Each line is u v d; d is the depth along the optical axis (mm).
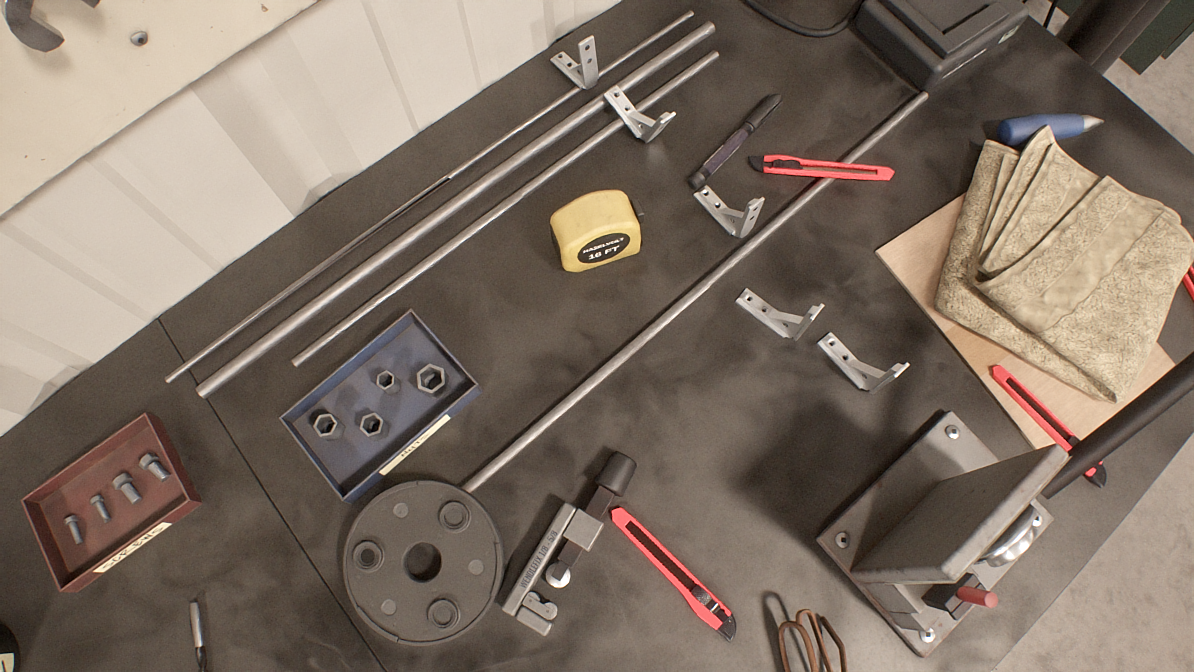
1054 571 539
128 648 532
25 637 535
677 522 560
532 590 545
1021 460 430
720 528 557
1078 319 568
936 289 616
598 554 553
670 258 634
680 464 575
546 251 639
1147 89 1769
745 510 562
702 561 549
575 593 543
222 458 582
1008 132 648
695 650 528
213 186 561
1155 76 1784
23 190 410
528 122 678
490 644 532
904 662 521
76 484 574
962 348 598
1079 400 580
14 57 348
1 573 552
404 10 556
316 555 556
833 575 544
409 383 599
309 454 559
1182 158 663
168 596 546
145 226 542
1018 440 575
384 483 574
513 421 589
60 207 474
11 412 583
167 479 574
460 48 634
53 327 549
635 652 529
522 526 561
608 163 668
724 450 578
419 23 578
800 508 561
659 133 678
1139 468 564
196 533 562
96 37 373
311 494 572
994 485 431
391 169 671
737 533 556
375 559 536
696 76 699
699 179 647
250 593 546
